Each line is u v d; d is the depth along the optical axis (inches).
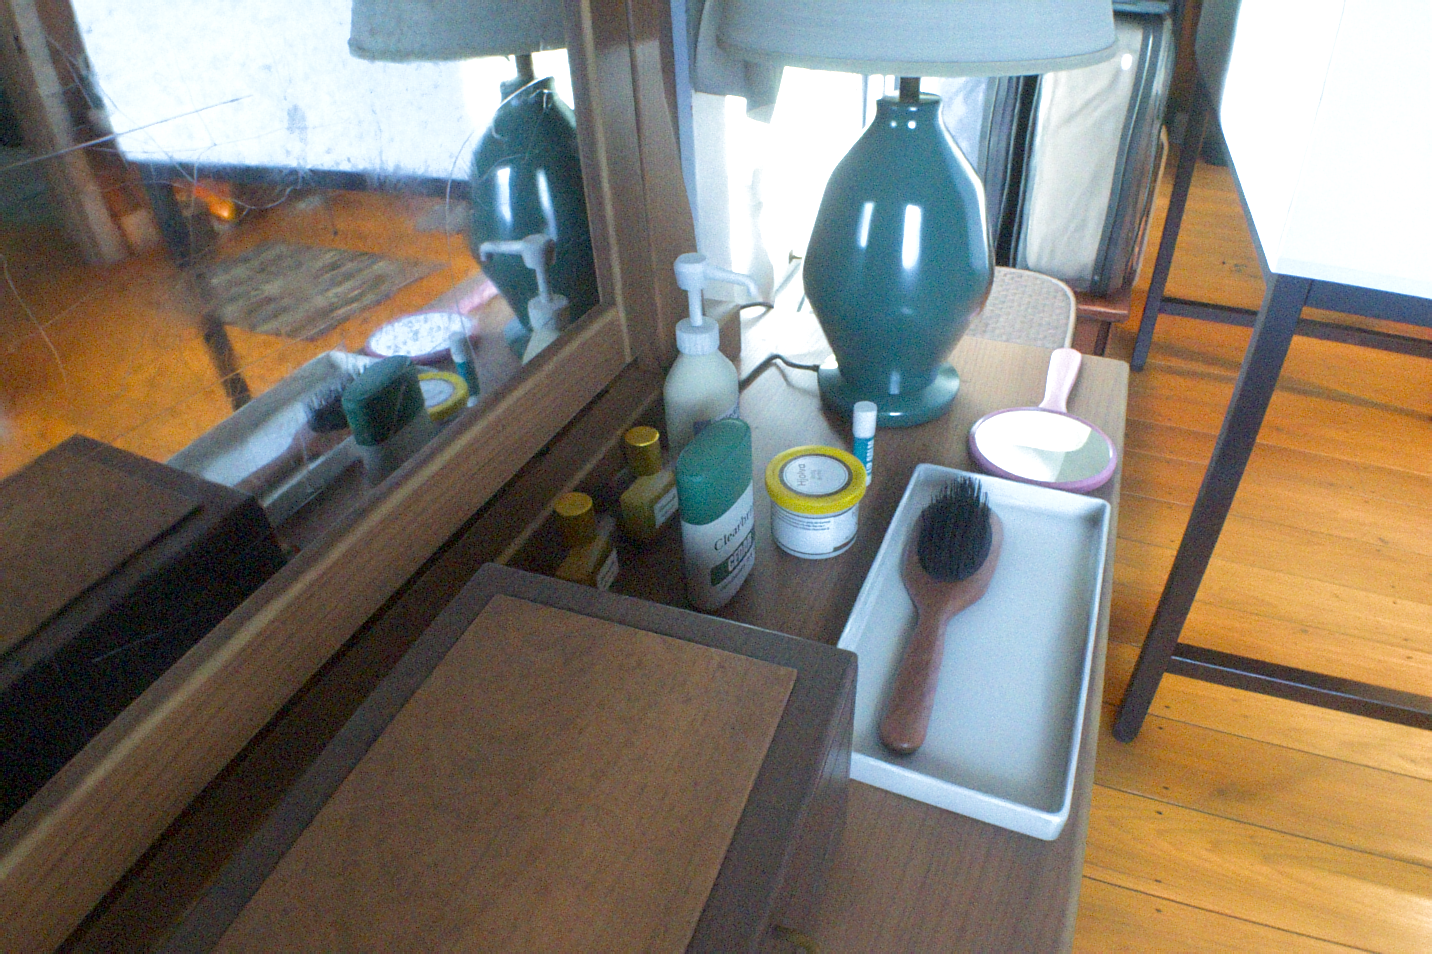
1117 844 49.18
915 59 18.69
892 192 23.76
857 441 24.70
